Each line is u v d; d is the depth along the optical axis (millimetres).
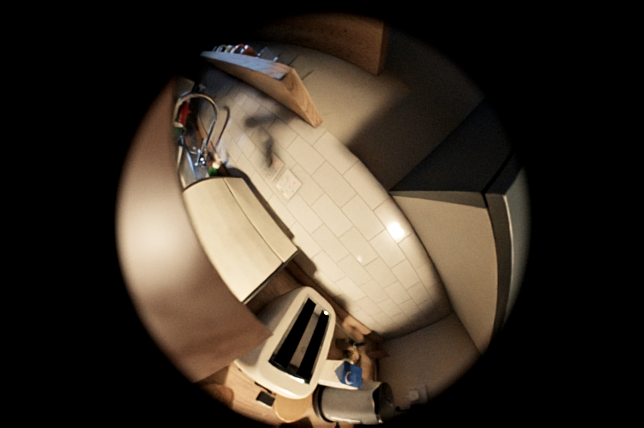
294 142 358
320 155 348
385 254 368
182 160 371
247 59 119
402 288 378
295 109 267
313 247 439
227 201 270
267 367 95
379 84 229
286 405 87
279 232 361
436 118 209
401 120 252
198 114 483
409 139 263
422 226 231
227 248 220
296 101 193
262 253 268
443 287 321
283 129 355
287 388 80
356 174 334
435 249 227
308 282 480
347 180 346
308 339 177
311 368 130
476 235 67
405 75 187
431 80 161
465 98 133
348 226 381
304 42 192
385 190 321
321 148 341
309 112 248
